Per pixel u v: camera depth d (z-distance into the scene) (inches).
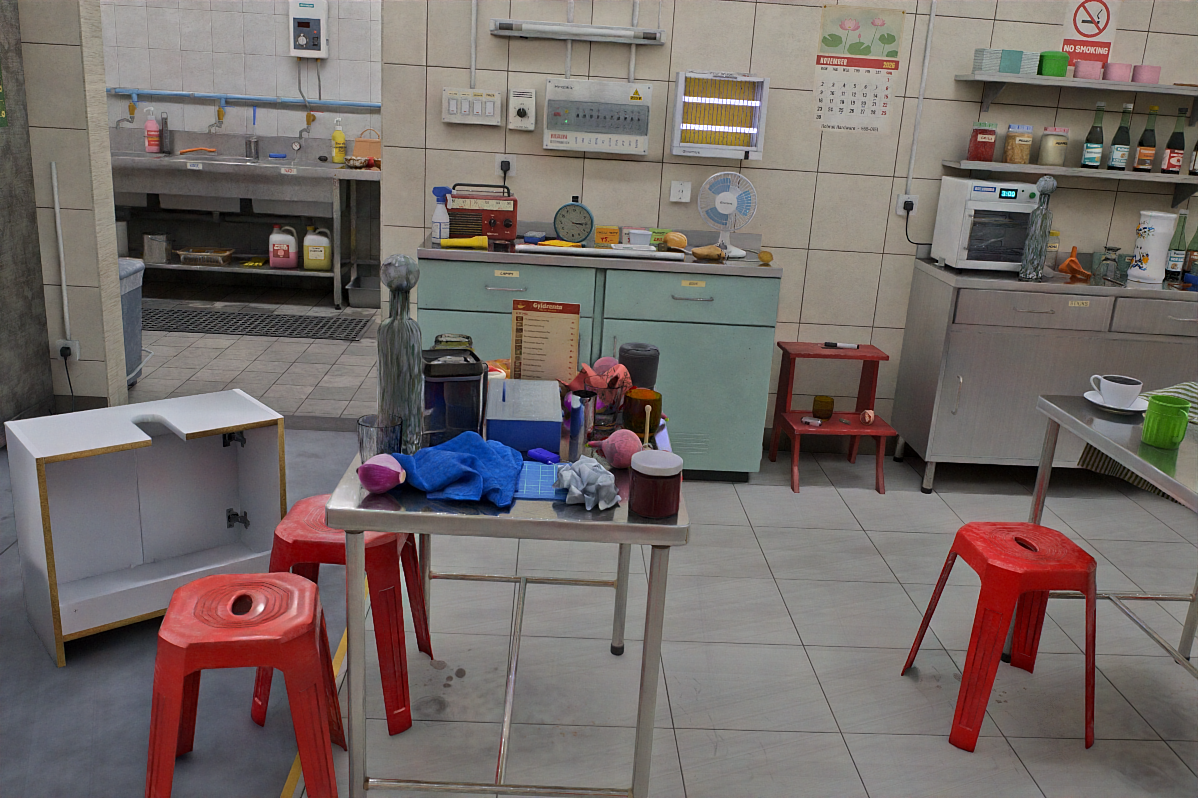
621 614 105.34
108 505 108.17
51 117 151.81
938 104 156.17
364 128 263.65
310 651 74.75
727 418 151.15
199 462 113.59
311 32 252.61
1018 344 149.80
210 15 254.29
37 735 88.03
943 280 150.43
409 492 68.73
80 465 105.21
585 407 79.33
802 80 154.40
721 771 89.33
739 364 148.80
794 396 169.02
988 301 146.96
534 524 65.92
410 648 105.50
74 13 147.74
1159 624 120.37
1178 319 147.23
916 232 161.80
